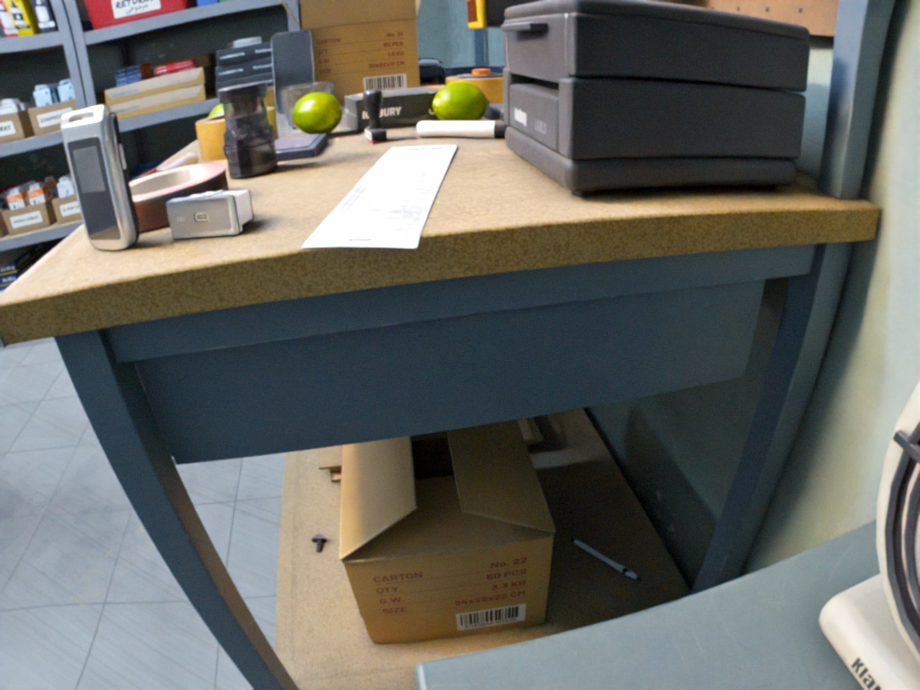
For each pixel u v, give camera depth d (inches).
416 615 27.51
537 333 17.73
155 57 79.54
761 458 21.72
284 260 12.46
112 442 14.63
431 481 29.10
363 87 38.95
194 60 70.56
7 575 39.50
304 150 21.68
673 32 12.77
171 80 67.88
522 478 28.18
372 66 38.34
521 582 27.26
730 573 25.81
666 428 34.43
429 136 24.03
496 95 30.30
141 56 78.70
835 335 18.90
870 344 17.03
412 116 27.19
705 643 9.14
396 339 16.79
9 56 71.35
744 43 13.19
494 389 18.46
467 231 13.09
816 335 18.51
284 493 39.65
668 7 12.43
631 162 14.49
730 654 8.83
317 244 12.57
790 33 13.22
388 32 37.34
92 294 11.66
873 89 13.96
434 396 18.10
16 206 70.90
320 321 14.69
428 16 87.34
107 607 37.79
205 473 53.34
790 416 20.41
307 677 26.68
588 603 30.86
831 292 17.66
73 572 40.50
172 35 78.48
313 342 16.25
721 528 25.23
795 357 19.03
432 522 26.59
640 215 13.82
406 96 26.57
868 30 12.94
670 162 14.69
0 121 63.14
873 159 15.43
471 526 26.30
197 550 17.60
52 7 59.20
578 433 44.79
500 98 30.39
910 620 6.80
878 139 14.99
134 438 14.73
